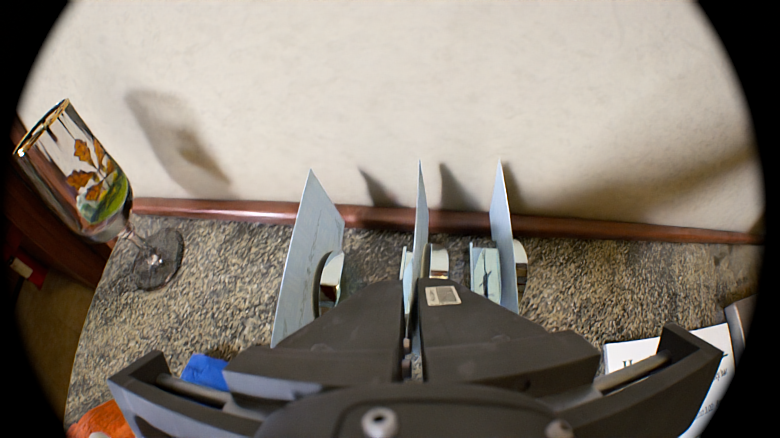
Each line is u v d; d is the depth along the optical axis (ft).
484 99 0.414
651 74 0.289
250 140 0.517
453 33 0.329
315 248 0.457
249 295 0.554
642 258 0.579
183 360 0.454
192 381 0.384
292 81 0.410
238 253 0.615
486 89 0.398
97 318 0.475
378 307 0.310
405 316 0.383
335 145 0.523
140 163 0.572
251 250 0.620
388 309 0.302
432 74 0.389
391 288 0.374
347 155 0.542
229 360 0.467
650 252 0.588
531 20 0.289
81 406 0.317
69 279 3.332
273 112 0.461
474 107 0.429
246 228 0.657
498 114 0.433
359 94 0.429
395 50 0.361
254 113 0.462
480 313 0.266
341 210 0.645
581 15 0.260
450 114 0.447
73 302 3.135
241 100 0.437
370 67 0.387
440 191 0.608
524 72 0.361
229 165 0.578
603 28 0.263
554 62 0.334
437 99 0.425
